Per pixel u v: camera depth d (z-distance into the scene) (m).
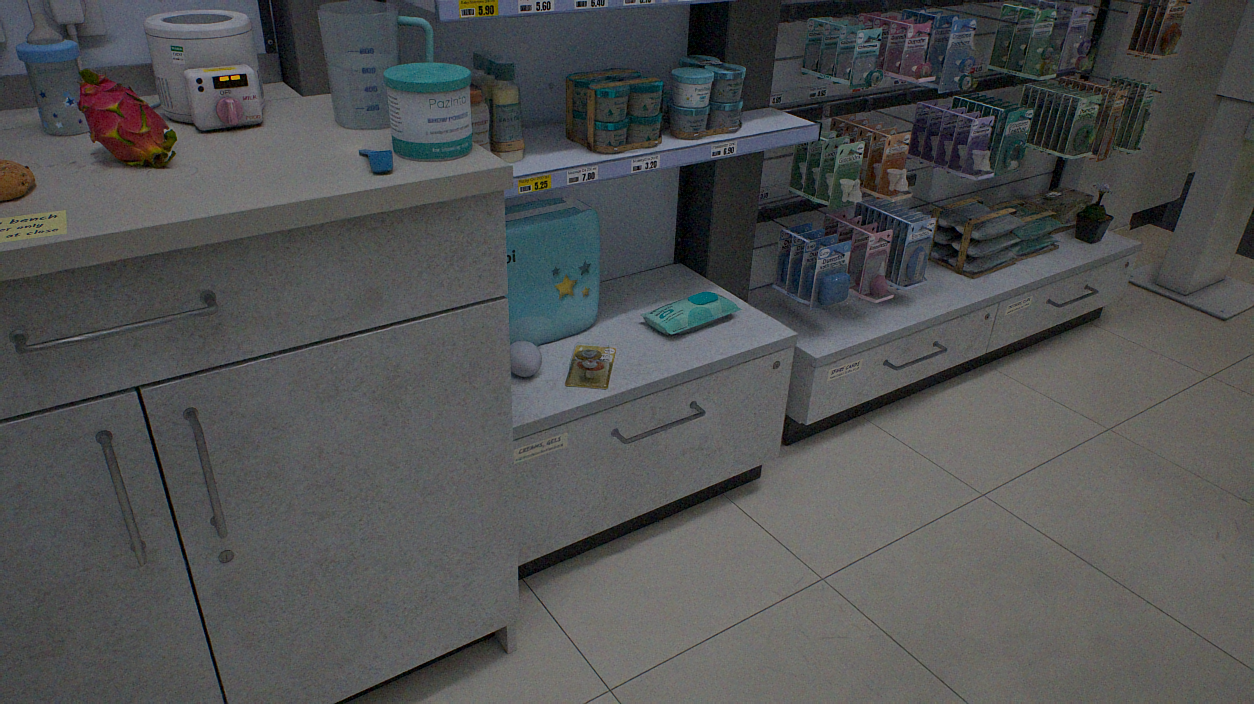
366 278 1.109
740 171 1.954
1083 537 1.930
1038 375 2.514
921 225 2.131
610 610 1.701
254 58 1.241
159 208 0.966
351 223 1.067
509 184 1.140
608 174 1.572
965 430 2.265
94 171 1.057
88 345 0.961
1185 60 3.153
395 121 1.118
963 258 2.396
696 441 1.800
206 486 1.109
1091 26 2.612
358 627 1.349
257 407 1.102
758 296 2.262
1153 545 1.916
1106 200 3.167
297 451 1.160
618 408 1.634
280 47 1.416
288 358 1.097
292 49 1.363
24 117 1.229
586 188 1.874
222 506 1.134
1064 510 2.006
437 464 1.298
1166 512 2.013
